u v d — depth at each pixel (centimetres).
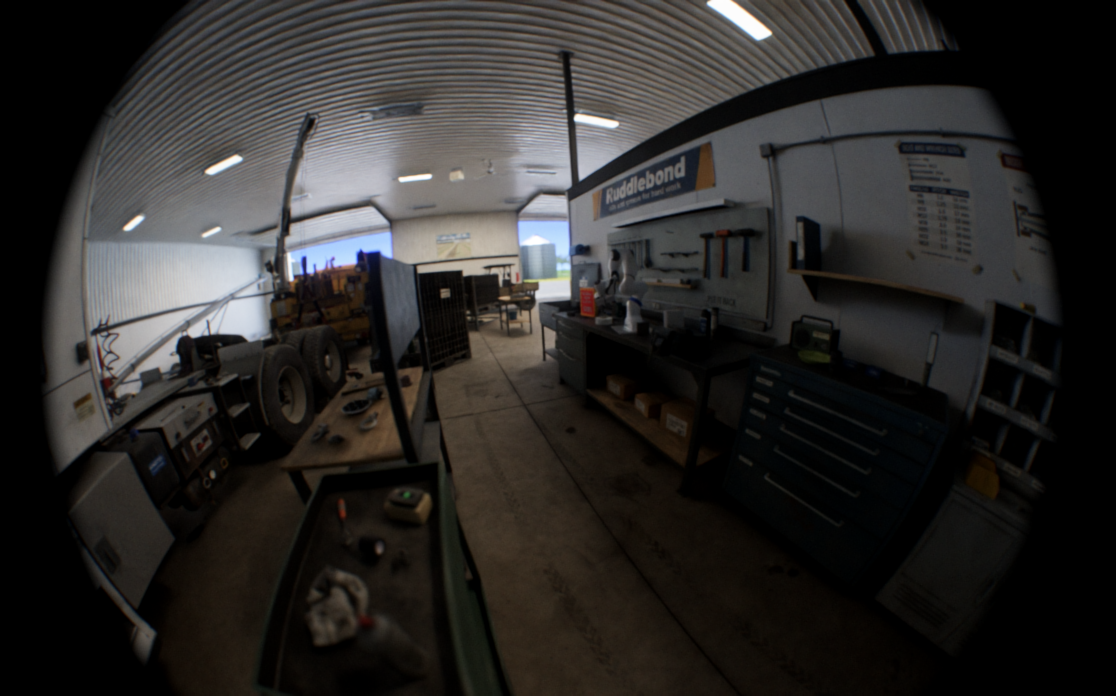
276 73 168.4
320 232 1223.9
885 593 40.7
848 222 95.4
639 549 132.9
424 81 369.3
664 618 90.5
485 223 1694.7
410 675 24.8
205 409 101.8
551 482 195.1
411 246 1577.4
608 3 204.1
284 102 251.5
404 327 110.3
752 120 128.8
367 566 48.4
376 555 50.5
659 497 170.6
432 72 347.1
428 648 32.4
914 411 49.3
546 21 251.6
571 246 415.2
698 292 223.0
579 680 66.9
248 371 163.5
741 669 54.8
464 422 284.9
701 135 173.6
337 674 20.9
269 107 237.8
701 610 89.7
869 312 95.3
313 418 257.3
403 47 254.7
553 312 381.1
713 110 152.6
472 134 651.2
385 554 53.0
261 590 72.0
